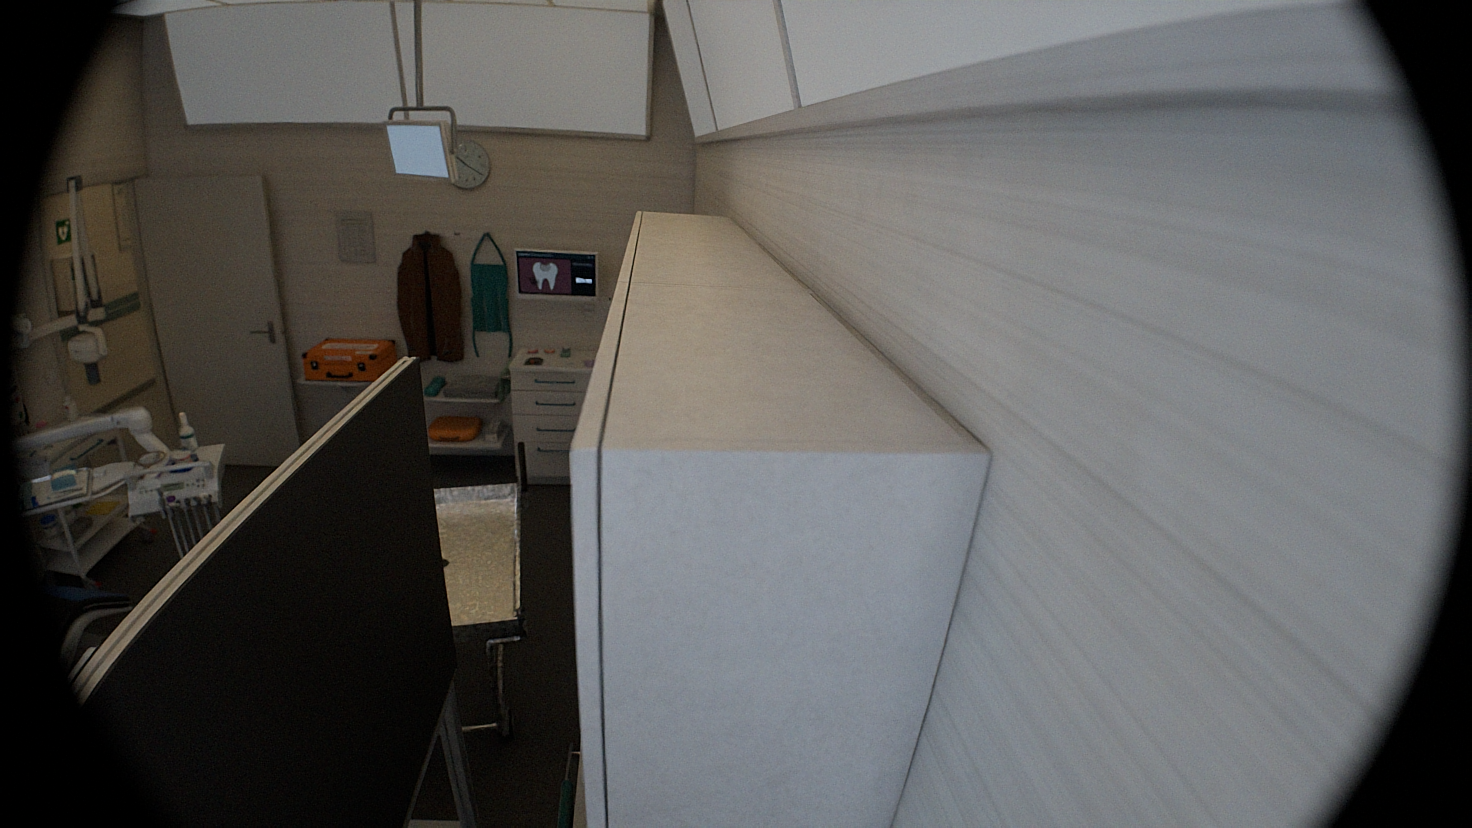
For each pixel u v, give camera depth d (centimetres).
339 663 99.4
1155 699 31.2
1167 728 30.2
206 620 65.8
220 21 321.9
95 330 271.2
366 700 109.3
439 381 427.3
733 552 49.0
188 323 385.9
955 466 48.9
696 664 52.5
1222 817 25.8
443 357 420.8
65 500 209.6
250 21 325.5
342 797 96.8
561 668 287.0
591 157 401.1
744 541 48.8
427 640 144.0
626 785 56.8
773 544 49.2
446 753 172.1
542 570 353.2
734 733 56.0
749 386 59.0
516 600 213.9
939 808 54.6
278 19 327.9
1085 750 36.3
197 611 64.3
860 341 77.3
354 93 360.0
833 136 95.3
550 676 281.8
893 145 71.2
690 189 416.0
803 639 53.0
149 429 256.8
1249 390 26.8
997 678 46.9
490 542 258.5
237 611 72.1
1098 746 35.2
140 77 339.0
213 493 243.4
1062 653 39.5
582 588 48.6
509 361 429.2
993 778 46.3
